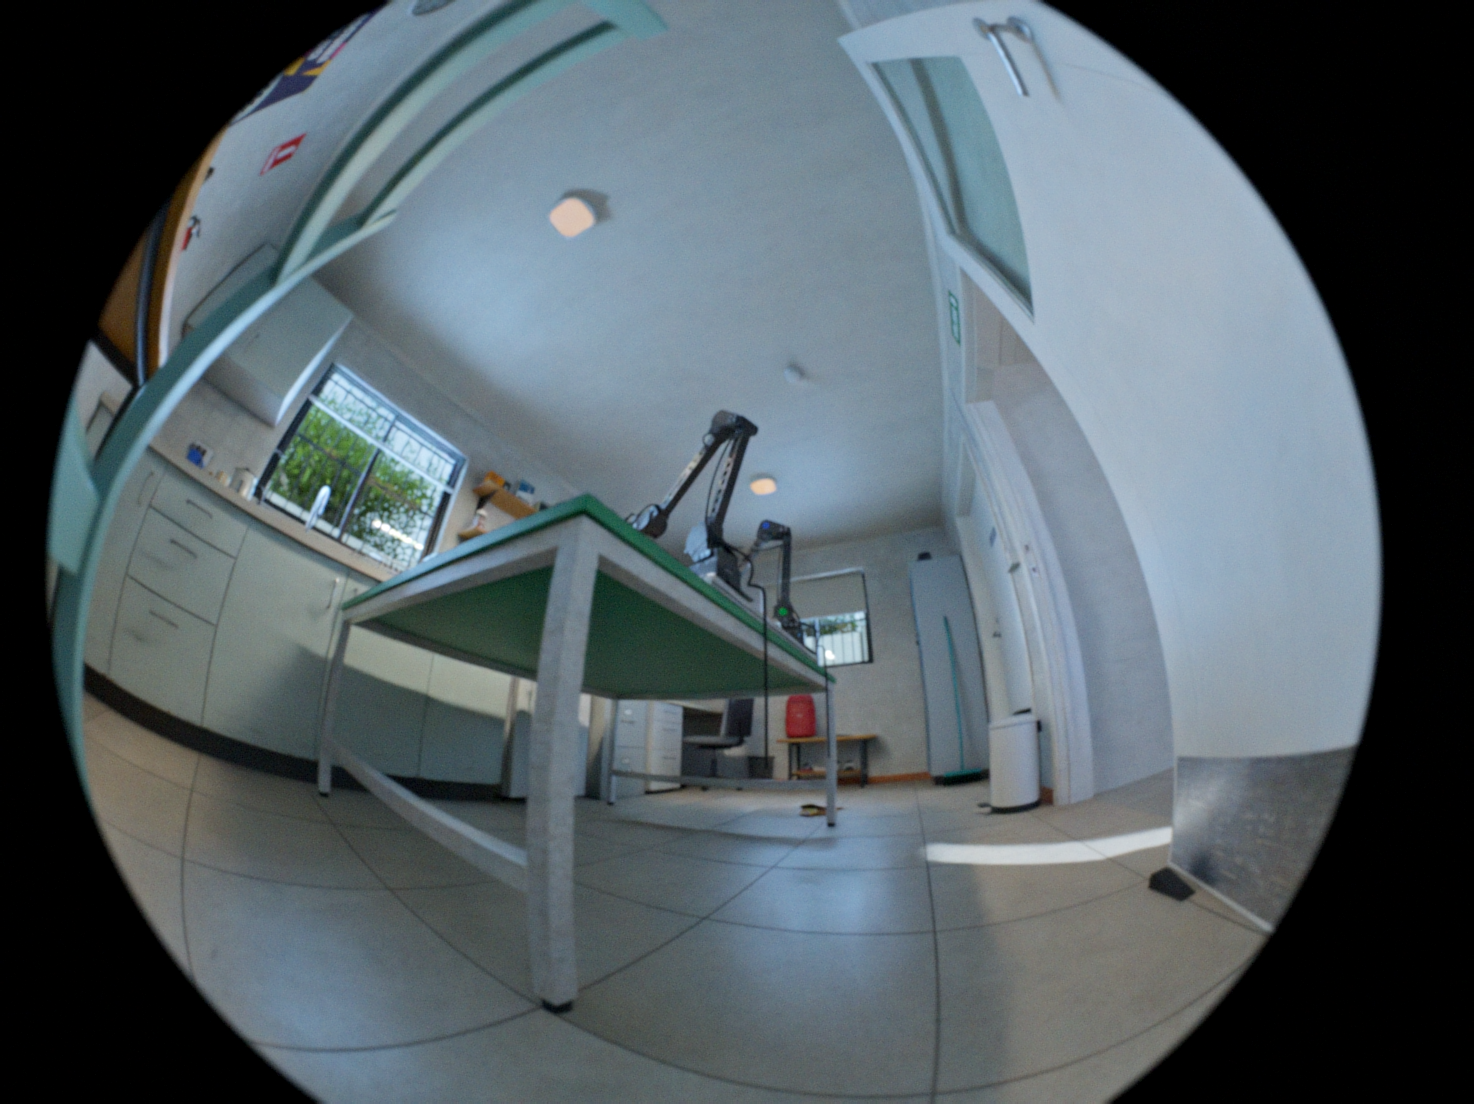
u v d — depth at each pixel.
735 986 0.378
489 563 0.608
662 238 1.459
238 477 0.856
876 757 3.235
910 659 3.442
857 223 1.319
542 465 3.037
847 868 0.934
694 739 3.288
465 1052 0.137
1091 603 1.308
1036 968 0.238
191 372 0.088
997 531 1.841
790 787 1.694
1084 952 0.212
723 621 0.865
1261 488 0.143
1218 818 0.173
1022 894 0.489
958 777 2.282
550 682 0.445
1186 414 0.269
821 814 1.854
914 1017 0.237
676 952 0.485
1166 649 0.441
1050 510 1.535
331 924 0.245
